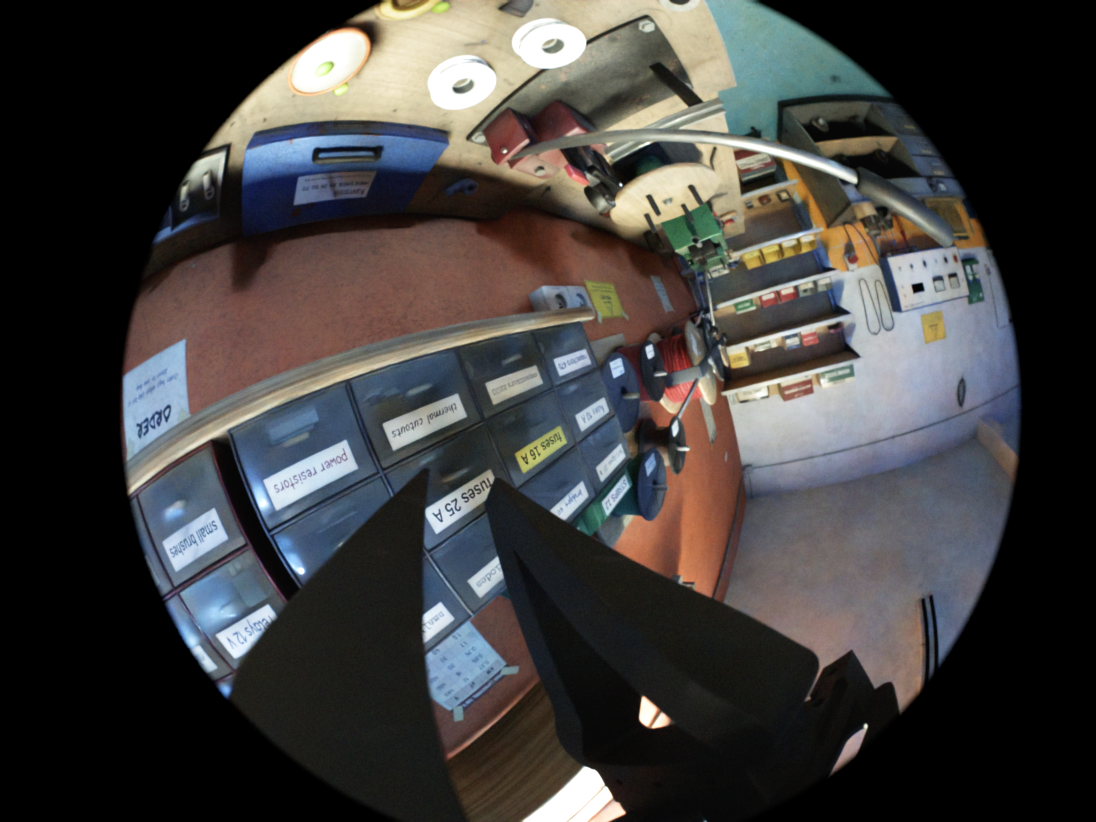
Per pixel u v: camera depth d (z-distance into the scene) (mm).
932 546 508
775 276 1651
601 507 369
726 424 1975
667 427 752
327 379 155
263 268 189
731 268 1835
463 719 248
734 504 1849
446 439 233
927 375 959
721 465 1634
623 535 689
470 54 106
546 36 93
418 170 253
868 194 86
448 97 152
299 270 239
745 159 1167
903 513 941
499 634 371
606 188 290
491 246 540
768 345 1671
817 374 1560
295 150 92
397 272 371
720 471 1591
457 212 450
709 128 391
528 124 239
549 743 225
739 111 833
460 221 483
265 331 203
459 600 200
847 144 507
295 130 71
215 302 128
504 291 548
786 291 1404
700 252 817
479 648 335
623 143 242
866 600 705
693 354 835
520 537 54
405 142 190
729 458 1877
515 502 58
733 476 1923
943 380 820
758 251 1415
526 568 54
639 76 183
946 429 843
